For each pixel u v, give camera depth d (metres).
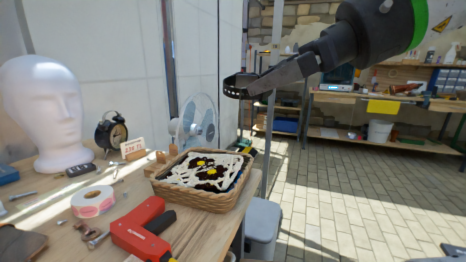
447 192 1.773
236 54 2.136
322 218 1.425
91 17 0.752
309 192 1.730
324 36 0.259
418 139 2.604
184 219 0.362
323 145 2.822
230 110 2.237
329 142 2.958
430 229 1.343
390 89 2.192
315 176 1.992
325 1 2.614
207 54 1.601
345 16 0.269
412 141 2.403
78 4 0.703
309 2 2.675
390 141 2.477
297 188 1.783
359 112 2.944
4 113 0.563
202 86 1.611
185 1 1.252
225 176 0.427
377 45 0.244
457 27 0.243
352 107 2.951
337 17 0.291
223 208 0.371
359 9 0.237
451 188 1.838
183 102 1.403
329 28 0.271
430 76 2.407
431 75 2.401
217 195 0.355
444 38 2.366
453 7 0.218
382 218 1.436
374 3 0.232
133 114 1.015
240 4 2.035
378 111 2.148
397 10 0.226
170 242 0.313
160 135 1.238
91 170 0.512
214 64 1.733
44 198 0.403
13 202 0.388
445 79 2.262
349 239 1.249
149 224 0.321
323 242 1.223
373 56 0.255
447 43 2.370
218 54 1.776
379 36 0.237
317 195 1.689
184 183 0.414
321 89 2.423
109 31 0.828
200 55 1.514
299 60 0.241
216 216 0.372
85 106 0.778
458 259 0.213
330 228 1.336
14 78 0.407
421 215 1.475
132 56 0.956
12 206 0.377
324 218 1.431
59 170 0.499
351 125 3.044
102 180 0.474
